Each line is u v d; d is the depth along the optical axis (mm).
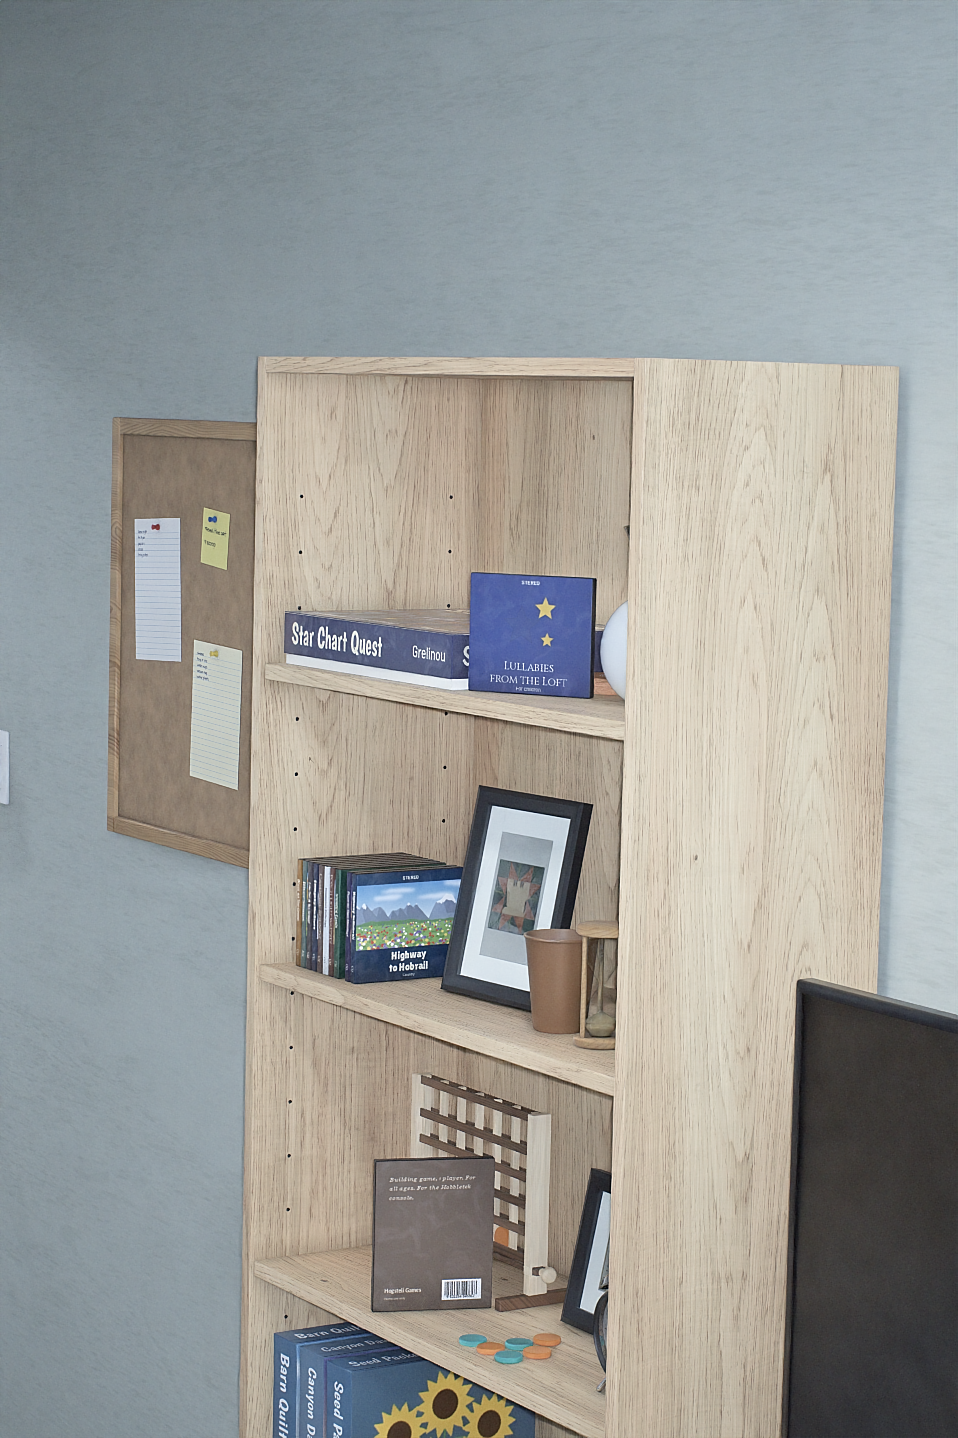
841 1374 3028
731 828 3242
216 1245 4623
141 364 4735
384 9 4143
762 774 3257
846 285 3394
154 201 4685
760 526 3227
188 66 4587
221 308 4527
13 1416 5218
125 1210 4861
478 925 3659
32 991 5110
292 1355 3805
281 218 4380
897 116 3318
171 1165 4732
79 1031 4974
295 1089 3868
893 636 3348
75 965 4979
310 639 3739
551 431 3796
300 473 3795
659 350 3672
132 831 4757
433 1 4046
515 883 3622
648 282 3686
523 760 3866
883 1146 2968
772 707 3256
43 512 5025
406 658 3565
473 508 3926
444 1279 3662
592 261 3776
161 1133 4755
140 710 4740
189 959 4666
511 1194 3717
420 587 3896
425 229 4077
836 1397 3036
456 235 4018
